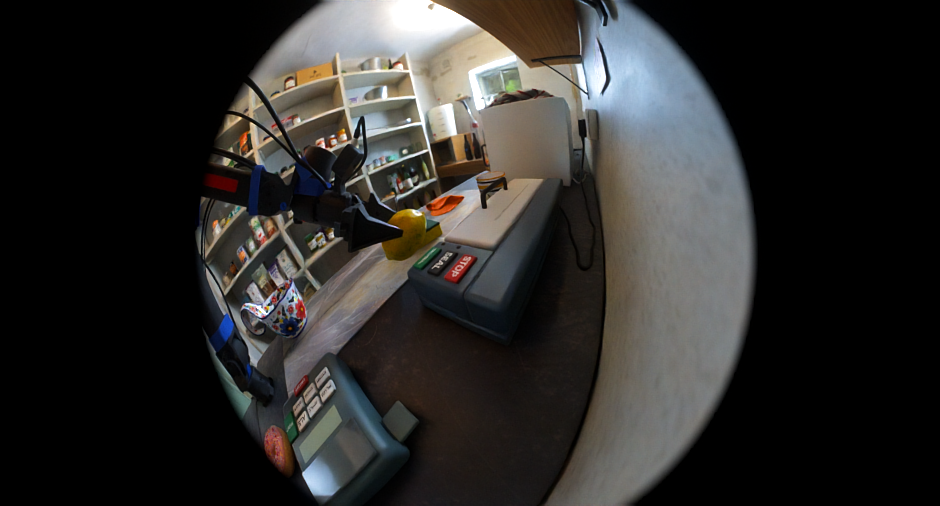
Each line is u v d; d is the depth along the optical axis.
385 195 1.497
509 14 0.142
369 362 0.176
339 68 0.582
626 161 0.126
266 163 0.509
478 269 0.180
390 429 0.098
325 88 0.641
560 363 0.140
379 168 1.227
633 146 0.098
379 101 1.012
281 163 0.636
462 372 0.157
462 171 1.706
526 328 0.183
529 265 0.173
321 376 0.111
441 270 0.187
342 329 0.222
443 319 0.218
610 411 0.062
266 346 0.523
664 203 0.057
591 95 0.337
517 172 0.567
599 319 0.162
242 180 0.064
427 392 0.143
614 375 0.085
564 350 0.150
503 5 0.113
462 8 0.120
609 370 0.099
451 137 1.634
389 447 0.073
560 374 0.132
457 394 0.139
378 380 0.156
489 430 0.106
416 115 1.433
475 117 1.741
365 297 0.278
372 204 0.280
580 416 0.093
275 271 0.645
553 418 0.101
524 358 0.156
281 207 0.132
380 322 0.230
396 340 0.201
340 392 0.103
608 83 0.131
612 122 0.167
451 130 1.709
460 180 2.428
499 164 0.585
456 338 0.192
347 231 0.181
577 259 0.240
